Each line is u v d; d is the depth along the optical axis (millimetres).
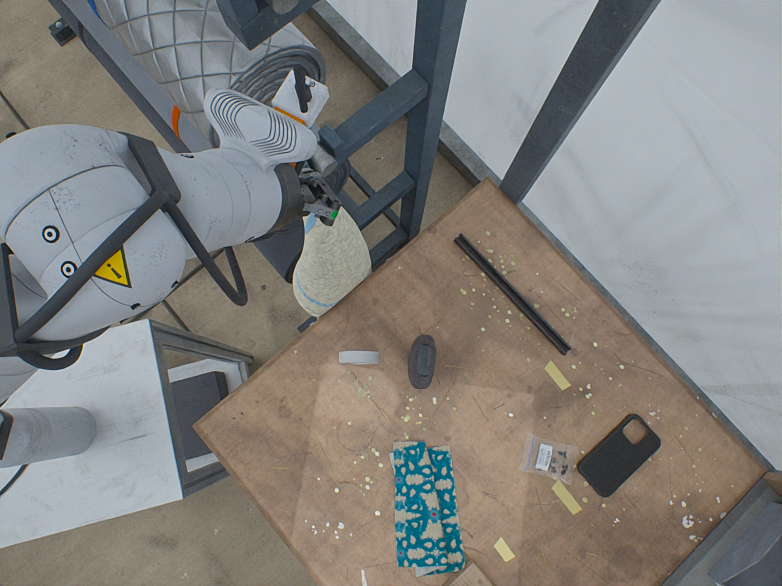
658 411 982
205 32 734
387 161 2032
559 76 692
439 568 924
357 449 962
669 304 1598
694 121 1060
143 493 992
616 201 1463
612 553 934
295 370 988
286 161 404
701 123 1049
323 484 950
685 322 1594
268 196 405
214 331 1900
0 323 256
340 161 858
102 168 260
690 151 1122
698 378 1761
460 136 1958
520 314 1013
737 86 934
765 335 1331
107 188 256
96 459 1002
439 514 937
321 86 451
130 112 2058
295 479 951
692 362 1722
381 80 2004
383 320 1008
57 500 987
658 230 1398
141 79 1205
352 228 798
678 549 936
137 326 1052
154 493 992
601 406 983
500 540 935
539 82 1373
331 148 815
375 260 1648
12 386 308
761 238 1127
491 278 1014
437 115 989
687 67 987
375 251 1654
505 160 1810
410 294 1018
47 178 244
